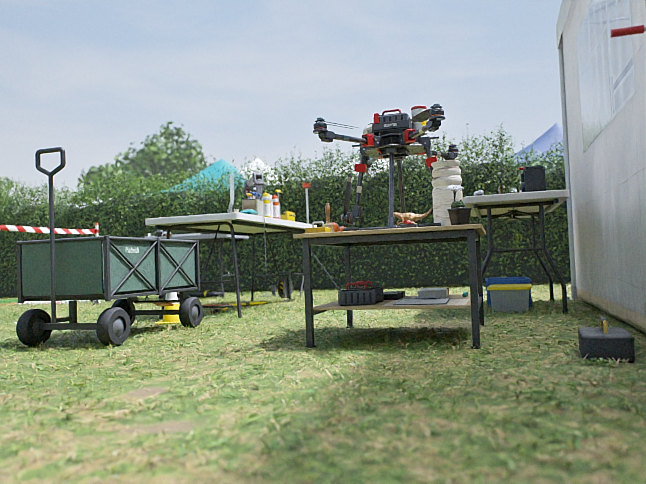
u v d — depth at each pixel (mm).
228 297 6461
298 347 2510
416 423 1282
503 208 3953
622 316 2824
